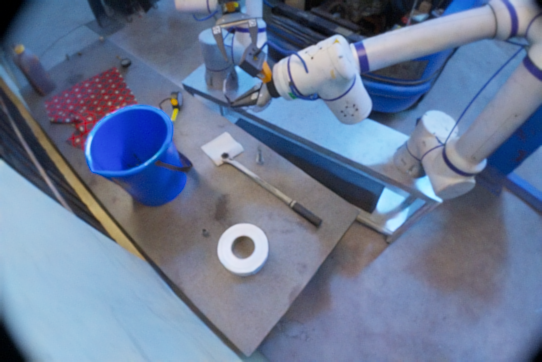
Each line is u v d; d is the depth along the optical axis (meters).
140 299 0.456
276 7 1.978
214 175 1.037
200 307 0.798
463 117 2.410
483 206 1.937
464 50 3.001
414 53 0.681
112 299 0.342
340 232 0.930
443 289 1.630
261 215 0.956
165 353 0.334
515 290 1.613
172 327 0.473
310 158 1.820
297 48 1.985
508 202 1.957
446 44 0.658
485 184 2.024
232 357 0.677
